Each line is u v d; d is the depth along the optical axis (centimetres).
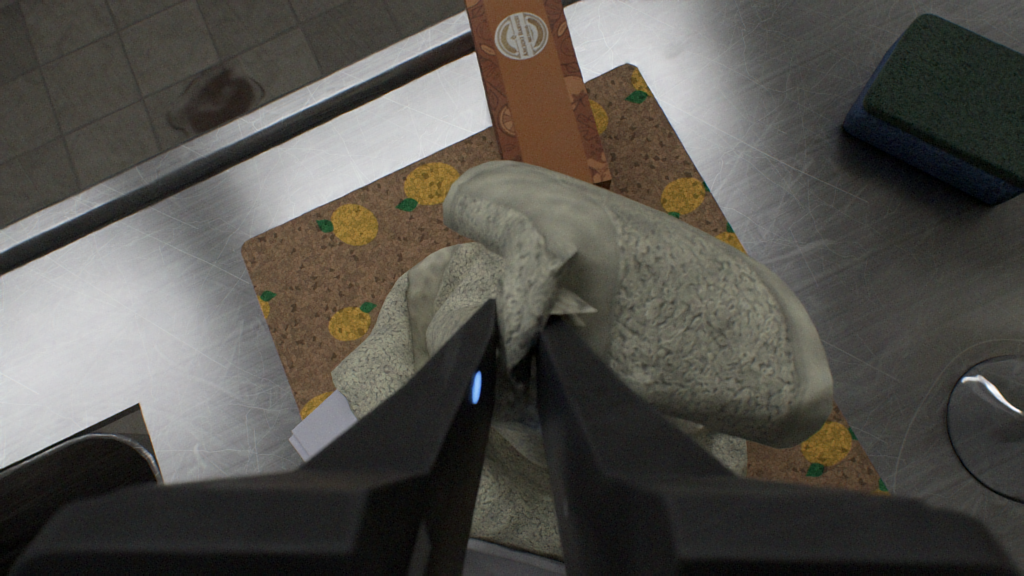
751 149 35.6
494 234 13.3
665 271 12.8
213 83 142.3
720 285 13.6
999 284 32.8
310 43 142.6
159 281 37.2
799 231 34.4
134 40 147.1
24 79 147.4
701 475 7.2
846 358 32.7
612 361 12.8
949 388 31.9
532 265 10.8
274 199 37.7
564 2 38.7
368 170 37.6
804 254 34.1
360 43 141.4
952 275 33.1
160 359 36.1
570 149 22.5
